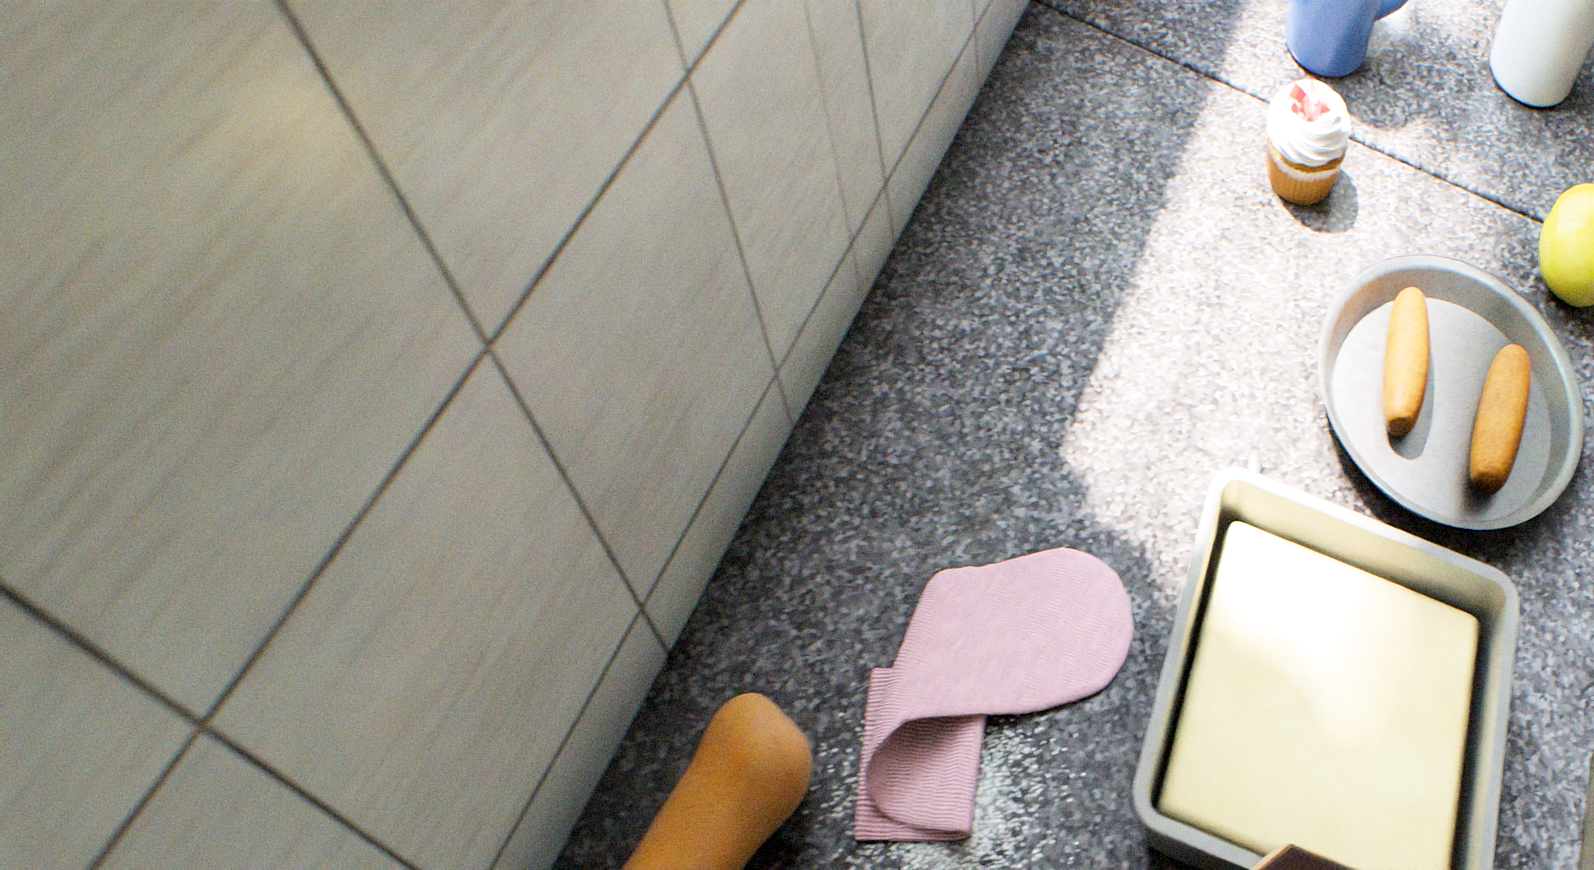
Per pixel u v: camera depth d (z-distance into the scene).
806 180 0.545
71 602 0.270
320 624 0.340
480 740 0.426
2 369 0.242
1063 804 0.537
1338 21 0.736
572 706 0.479
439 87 0.327
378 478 0.345
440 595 0.384
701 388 0.506
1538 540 0.632
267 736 0.334
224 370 0.290
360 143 0.308
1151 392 0.644
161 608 0.292
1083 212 0.696
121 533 0.277
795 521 0.584
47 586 0.264
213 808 0.323
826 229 0.579
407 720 0.386
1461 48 0.801
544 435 0.412
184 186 0.268
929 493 0.600
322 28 0.289
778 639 0.556
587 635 0.475
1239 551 0.565
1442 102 0.775
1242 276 0.689
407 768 0.393
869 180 0.611
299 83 0.288
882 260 0.657
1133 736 0.555
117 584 0.279
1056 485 0.611
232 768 0.325
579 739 0.491
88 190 0.248
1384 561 0.571
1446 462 0.643
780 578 0.570
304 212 0.298
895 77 0.606
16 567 0.256
